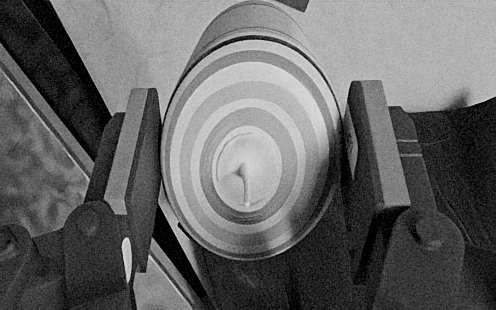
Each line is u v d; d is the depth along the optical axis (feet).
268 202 0.379
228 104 0.353
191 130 0.368
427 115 1.452
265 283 1.405
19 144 2.219
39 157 2.232
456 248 0.249
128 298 0.261
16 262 0.291
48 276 0.302
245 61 0.341
